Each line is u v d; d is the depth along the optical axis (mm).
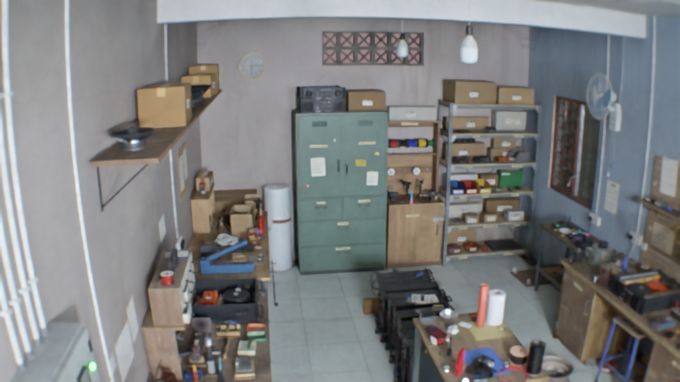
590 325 4426
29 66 1594
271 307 5852
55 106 1858
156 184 3819
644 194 4628
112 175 2667
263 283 4561
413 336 4313
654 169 4432
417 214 6699
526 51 6849
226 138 6609
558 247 6358
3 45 1353
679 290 3799
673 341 3297
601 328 4458
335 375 4603
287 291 6246
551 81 6324
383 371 4659
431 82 6786
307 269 6673
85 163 2228
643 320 3637
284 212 6598
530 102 6561
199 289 4312
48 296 1718
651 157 4493
